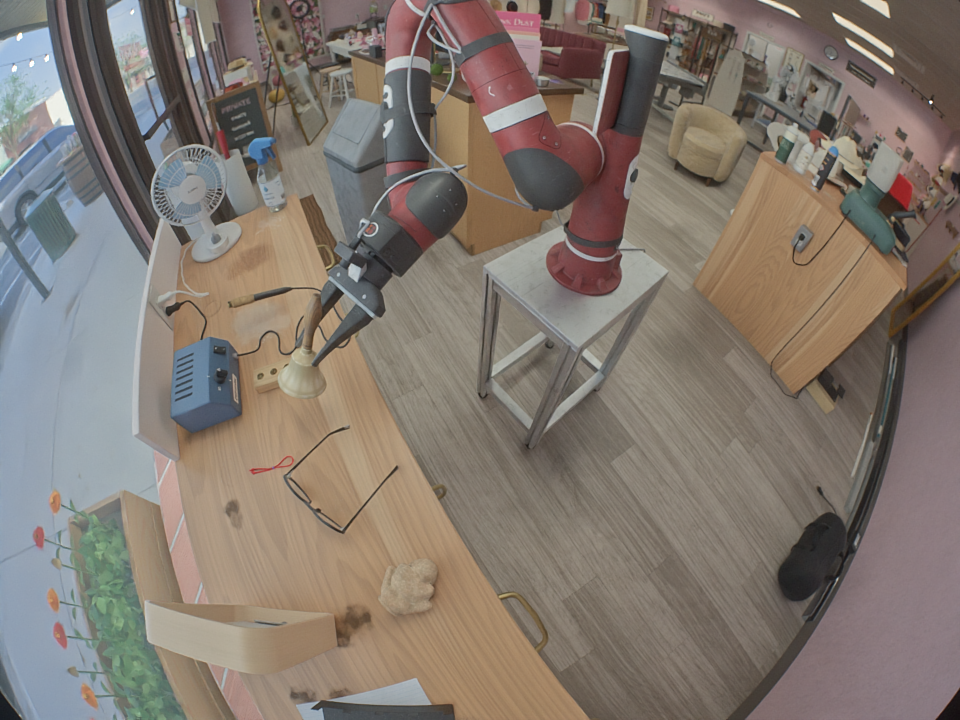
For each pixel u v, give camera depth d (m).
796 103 5.455
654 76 0.476
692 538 1.112
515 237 2.026
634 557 1.088
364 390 0.639
